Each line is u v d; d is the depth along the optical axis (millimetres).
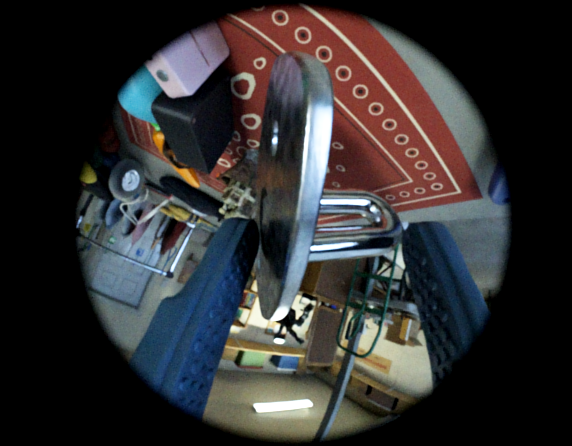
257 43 119
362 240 67
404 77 109
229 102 172
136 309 2629
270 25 105
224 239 61
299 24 100
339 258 66
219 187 398
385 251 71
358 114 147
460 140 130
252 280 3891
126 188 408
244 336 3704
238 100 174
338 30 97
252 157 235
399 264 2317
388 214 79
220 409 2194
